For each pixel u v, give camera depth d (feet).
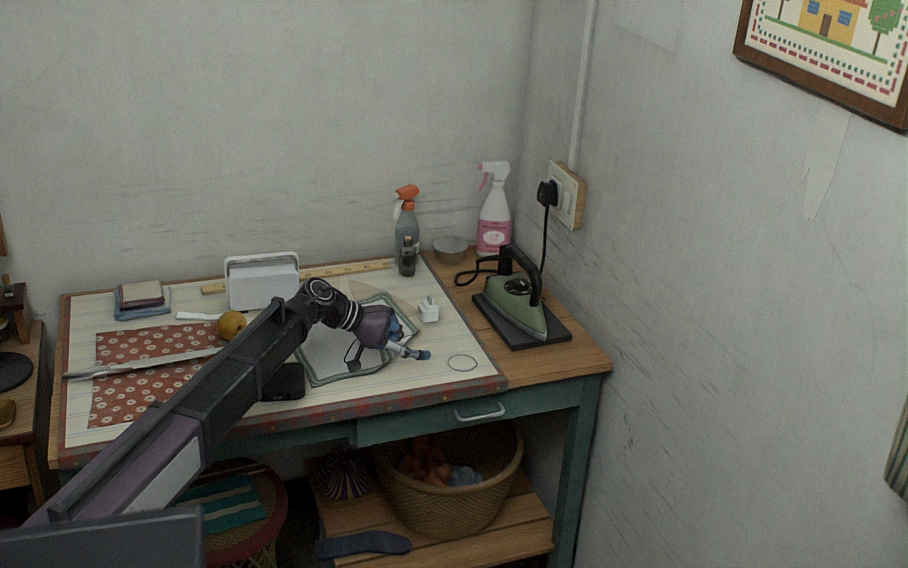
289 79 6.554
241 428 5.409
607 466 6.693
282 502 6.718
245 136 6.644
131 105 6.256
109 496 3.803
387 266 7.215
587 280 6.633
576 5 6.277
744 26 4.502
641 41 5.539
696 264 5.269
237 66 6.380
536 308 6.383
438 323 6.531
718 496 5.345
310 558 7.945
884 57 3.705
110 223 6.606
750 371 4.903
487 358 6.163
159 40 6.115
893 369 3.932
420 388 5.828
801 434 4.565
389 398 5.716
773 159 4.513
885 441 4.028
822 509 4.483
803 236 4.373
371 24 6.569
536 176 7.271
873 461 4.113
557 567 7.286
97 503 3.763
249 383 4.735
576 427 6.581
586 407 6.512
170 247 6.858
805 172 4.302
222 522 6.478
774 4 4.292
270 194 6.933
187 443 4.196
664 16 5.271
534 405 6.298
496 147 7.427
